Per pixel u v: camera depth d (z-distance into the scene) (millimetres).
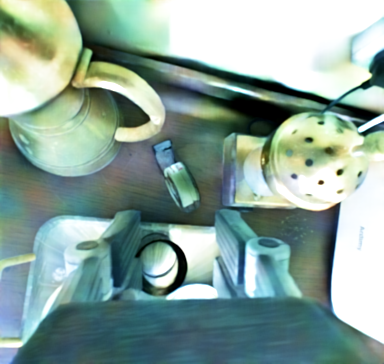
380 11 223
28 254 286
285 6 231
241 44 290
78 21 288
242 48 297
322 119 219
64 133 215
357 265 341
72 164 259
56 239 307
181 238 342
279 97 359
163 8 252
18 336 292
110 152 283
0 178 300
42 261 298
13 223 300
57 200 313
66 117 194
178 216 347
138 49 326
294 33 263
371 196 344
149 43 311
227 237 112
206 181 360
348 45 269
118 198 330
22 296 296
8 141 306
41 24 121
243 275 101
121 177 333
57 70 130
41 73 125
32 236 303
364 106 397
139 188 338
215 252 352
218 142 369
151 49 323
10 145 306
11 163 304
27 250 301
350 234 362
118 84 144
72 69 139
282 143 230
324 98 389
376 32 230
